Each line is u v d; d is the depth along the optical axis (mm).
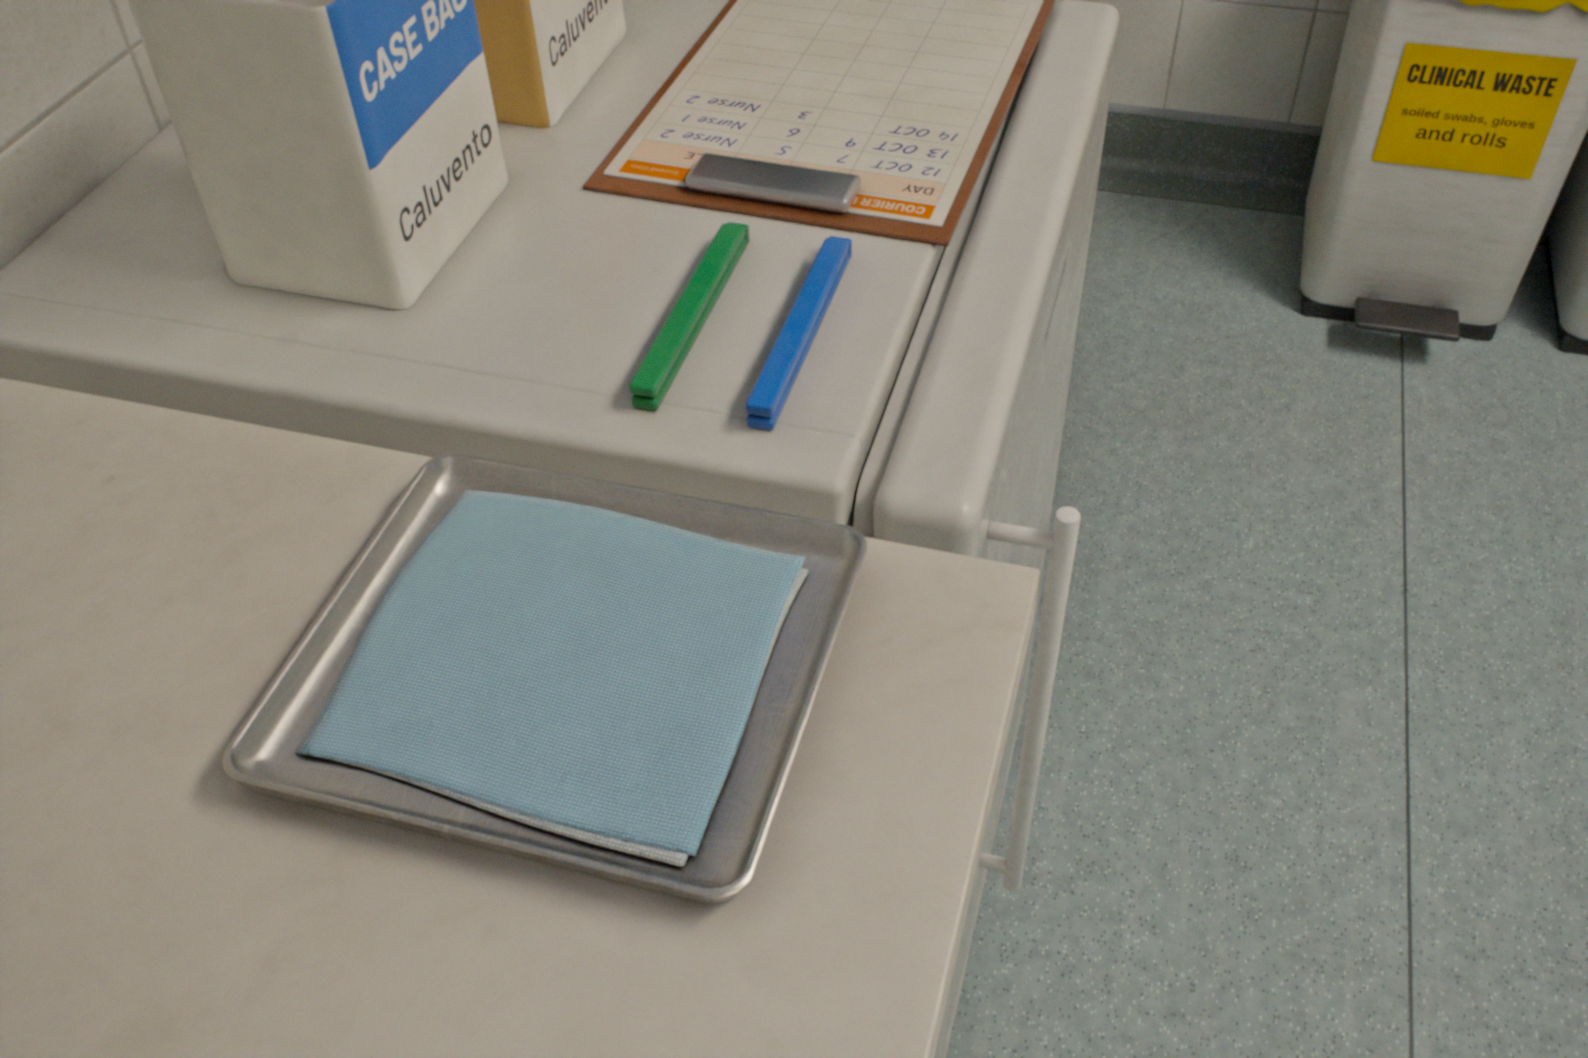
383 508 595
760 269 795
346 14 671
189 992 443
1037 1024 1370
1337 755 1578
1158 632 1711
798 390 720
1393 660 1671
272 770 498
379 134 717
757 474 679
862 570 562
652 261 803
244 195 751
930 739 503
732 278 790
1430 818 1518
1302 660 1675
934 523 667
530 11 857
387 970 447
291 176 732
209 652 542
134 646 545
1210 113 2347
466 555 566
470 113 804
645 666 524
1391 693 1637
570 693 516
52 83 839
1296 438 1948
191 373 746
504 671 524
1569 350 2054
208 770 503
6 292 802
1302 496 1868
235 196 753
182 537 586
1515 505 1845
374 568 559
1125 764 1578
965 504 666
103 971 449
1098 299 2184
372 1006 438
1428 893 1456
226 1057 428
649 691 515
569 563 562
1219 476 1899
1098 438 1960
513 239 823
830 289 768
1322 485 1881
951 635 537
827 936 450
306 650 524
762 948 448
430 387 730
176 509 598
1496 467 1896
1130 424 1978
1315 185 2164
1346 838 1504
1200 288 2196
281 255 774
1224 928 1435
